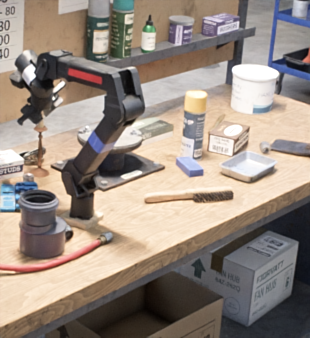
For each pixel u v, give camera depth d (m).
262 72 3.320
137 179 2.716
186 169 2.772
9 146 5.171
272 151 3.000
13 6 2.666
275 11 6.091
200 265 3.316
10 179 2.654
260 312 3.311
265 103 3.299
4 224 2.398
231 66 3.575
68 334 2.887
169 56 3.092
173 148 2.961
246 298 3.229
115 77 2.191
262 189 2.720
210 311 3.007
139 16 3.086
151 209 2.543
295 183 2.778
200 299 3.113
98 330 3.166
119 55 2.960
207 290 3.080
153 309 3.288
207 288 3.083
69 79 2.311
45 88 2.389
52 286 2.135
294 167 2.891
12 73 2.493
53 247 2.246
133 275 2.273
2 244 2.299
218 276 3.279
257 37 7.698
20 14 2.694
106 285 2.204
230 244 3.340
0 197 2.541
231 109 3.343
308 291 3.520
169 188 2.678
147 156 2.884
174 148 2.961
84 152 2.340
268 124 3.228
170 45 3.172
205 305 3.103
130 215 2.499
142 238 2.383
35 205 2.189
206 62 3.442
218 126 2.997
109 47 3.022
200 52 3.396
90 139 2.311
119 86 2.198
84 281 2.166
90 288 2.161
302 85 6.591
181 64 3.333
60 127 5.494
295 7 6.079
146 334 3.166
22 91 2.794
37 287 2.126
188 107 2.813
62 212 2.486
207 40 3.221
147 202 2.573
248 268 3.191
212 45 3.252
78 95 2.982
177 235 2.413
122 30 2.930
